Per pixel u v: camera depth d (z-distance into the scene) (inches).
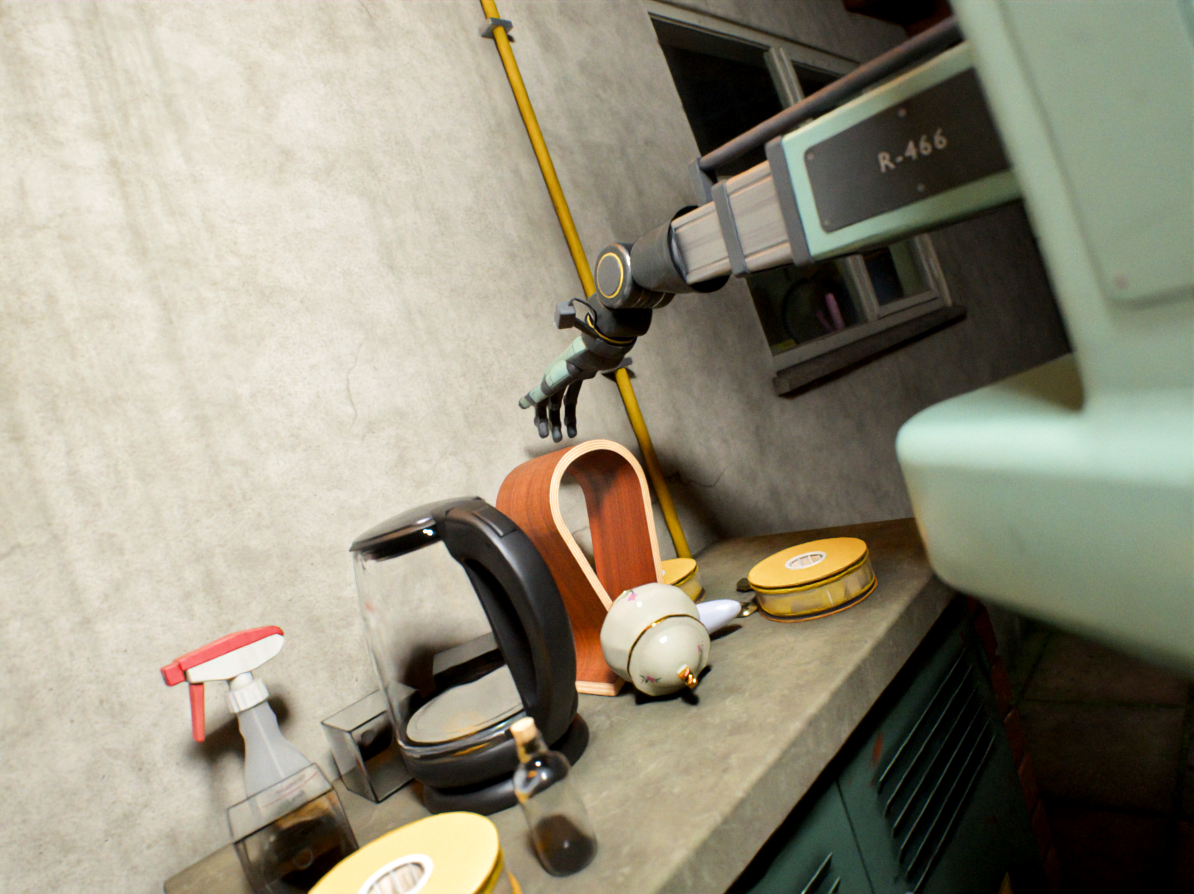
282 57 32.70
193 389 27.10
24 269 23.95
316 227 32.12
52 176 25.12
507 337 38.30
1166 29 5.52
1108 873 44.45
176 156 28.44
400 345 33.78
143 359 26.09
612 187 47.11
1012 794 30.38
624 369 42.16
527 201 41.54
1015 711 33.05
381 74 36.41
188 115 29.11
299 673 27.44
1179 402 6.78
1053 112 7.06
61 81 25.91
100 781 22.24
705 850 16.07
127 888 21.97
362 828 22.14
